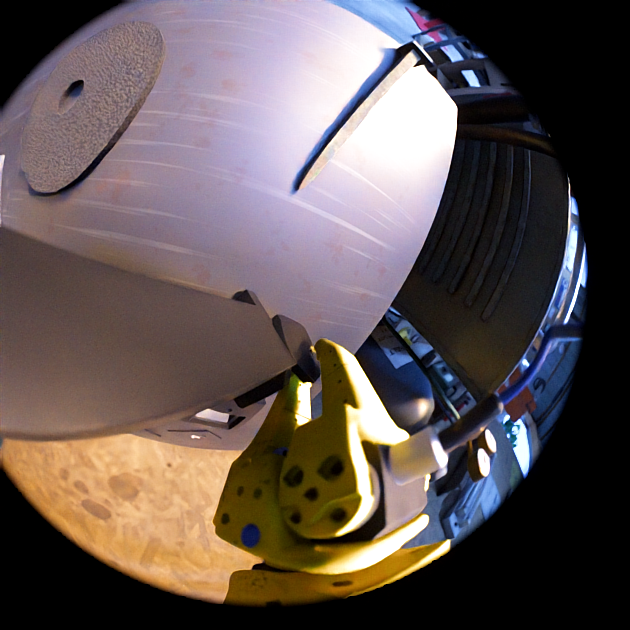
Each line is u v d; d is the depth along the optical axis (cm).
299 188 7.1
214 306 5.5
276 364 6.0
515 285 6.5
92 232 6.4
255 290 9.6
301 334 10.3
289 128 5.9
